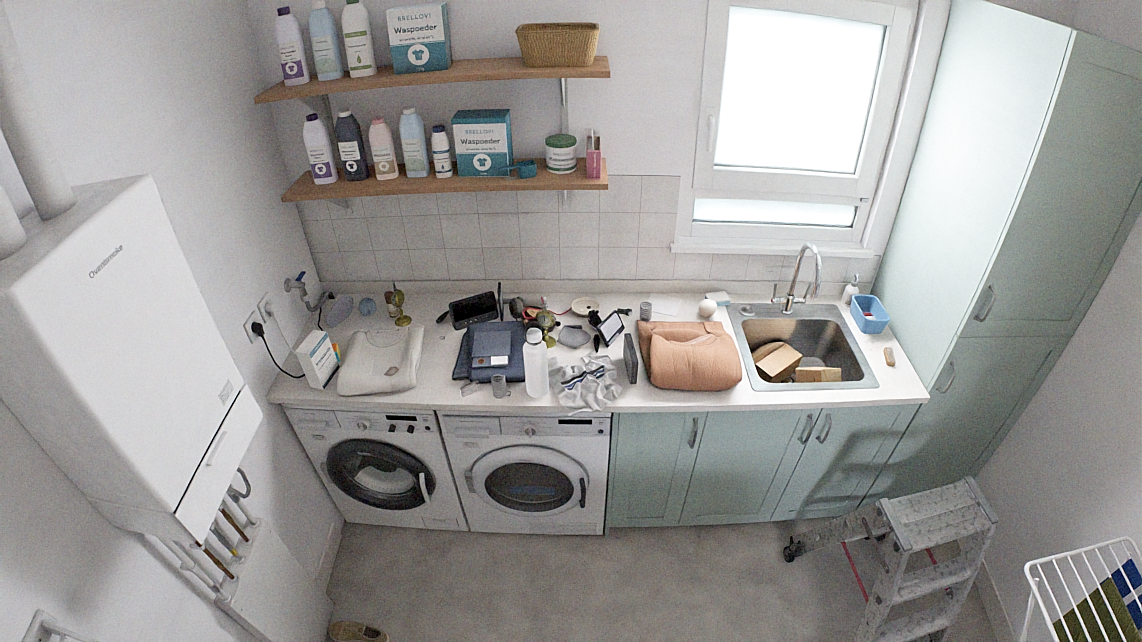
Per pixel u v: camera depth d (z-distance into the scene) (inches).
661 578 85.41
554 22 61.71
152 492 34.18
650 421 72.06
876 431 73.58
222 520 57.50
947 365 64.55
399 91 67.39
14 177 29.27
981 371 65.68
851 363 75.31
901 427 72.62
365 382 69.46
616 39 62.89
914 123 66.83
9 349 24.92
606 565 87.75
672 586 84.14
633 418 71.25
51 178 28.14
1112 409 52.62
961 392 68.40
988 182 53.70
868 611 62.37
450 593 83.64
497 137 64.82
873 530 63.48
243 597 55.83
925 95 64.02
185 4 46.69
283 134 70.76
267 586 61.57
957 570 61.04
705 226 81.55
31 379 26.63
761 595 81.63
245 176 63.61
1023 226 50.52
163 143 47.15
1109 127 41.82
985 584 74.63
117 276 31.18
